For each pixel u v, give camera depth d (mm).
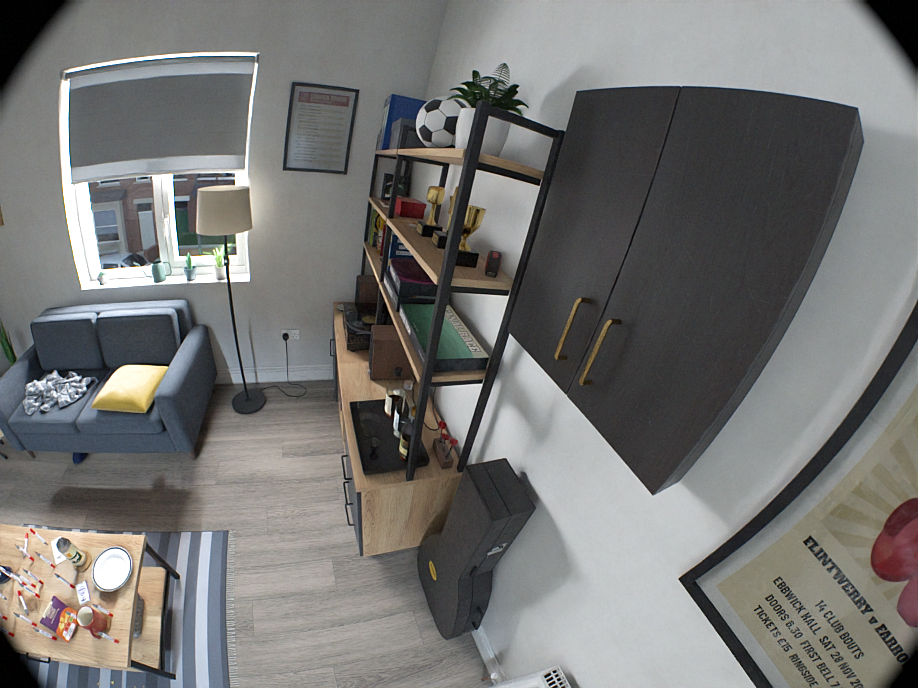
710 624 379
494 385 1092
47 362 1189
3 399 823
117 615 581
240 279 1950
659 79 438
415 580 1473
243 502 1556
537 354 730
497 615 1091
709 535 420
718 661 342
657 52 421
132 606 638
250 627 1030
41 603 420
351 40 1363
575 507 735
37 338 1109
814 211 223
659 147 400
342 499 1782
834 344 265
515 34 825
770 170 260
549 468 831
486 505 805
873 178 182
